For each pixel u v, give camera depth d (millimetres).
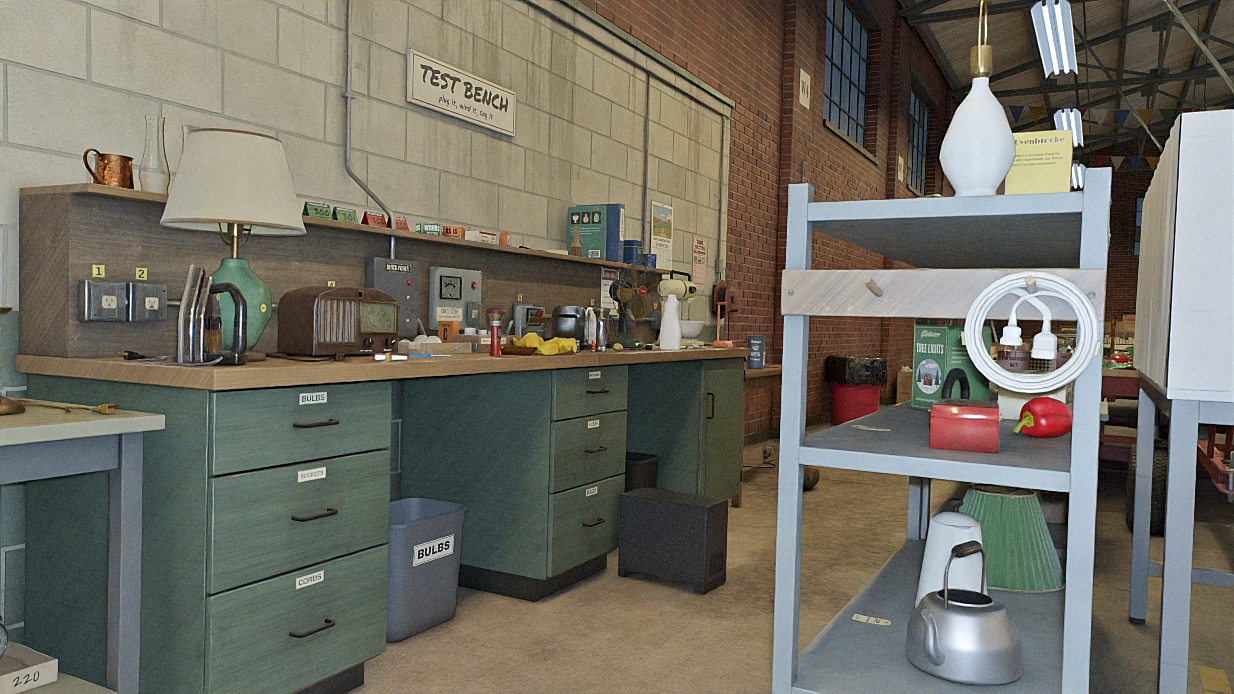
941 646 1436
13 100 2225
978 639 1419
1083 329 1154
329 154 3118
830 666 1479
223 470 1946
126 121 2476
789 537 1389
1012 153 1393
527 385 3180
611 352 3526
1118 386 4995
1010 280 1196
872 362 8937
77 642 2167
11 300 2237
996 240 1592
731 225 6779
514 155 4089
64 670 2194
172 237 2373
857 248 10295
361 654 2340
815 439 1468
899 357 12731
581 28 4561
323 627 2171
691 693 2449
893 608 1794
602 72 4767
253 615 2033
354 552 2319
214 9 2703
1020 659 1446
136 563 1888
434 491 3394
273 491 2066
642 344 4149
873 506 5074
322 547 2205
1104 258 1177
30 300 2223
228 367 1965
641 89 5171
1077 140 13547
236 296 2027
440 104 3589
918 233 1508
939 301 1258
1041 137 1503
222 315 2139
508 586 3247
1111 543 4360
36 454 1712
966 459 1292
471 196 3824
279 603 2096
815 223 1401
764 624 3027
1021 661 1452
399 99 3414
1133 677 2670
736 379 4685
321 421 2185
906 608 1796
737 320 6977
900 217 1303
